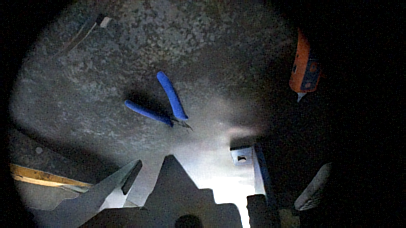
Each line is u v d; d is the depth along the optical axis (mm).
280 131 259
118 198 74
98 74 204
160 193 57
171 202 51
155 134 305
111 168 427
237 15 132
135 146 351
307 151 251
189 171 434
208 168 406
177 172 75
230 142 301
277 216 180
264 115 233
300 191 258
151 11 138
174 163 87
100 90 227
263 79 184
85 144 370
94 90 228
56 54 175
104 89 225
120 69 195
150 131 298
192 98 223
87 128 312
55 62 190
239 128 265
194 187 59
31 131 352
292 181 364
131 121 279
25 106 273
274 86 190
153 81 206
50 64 193
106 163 450
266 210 197
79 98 244
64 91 234
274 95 201
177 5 132
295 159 277
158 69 191
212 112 241
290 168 308
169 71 192
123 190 78
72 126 312
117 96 234
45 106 268
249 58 166
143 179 528
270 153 267
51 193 501
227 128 268
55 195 512
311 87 154
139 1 131
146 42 165
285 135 253
